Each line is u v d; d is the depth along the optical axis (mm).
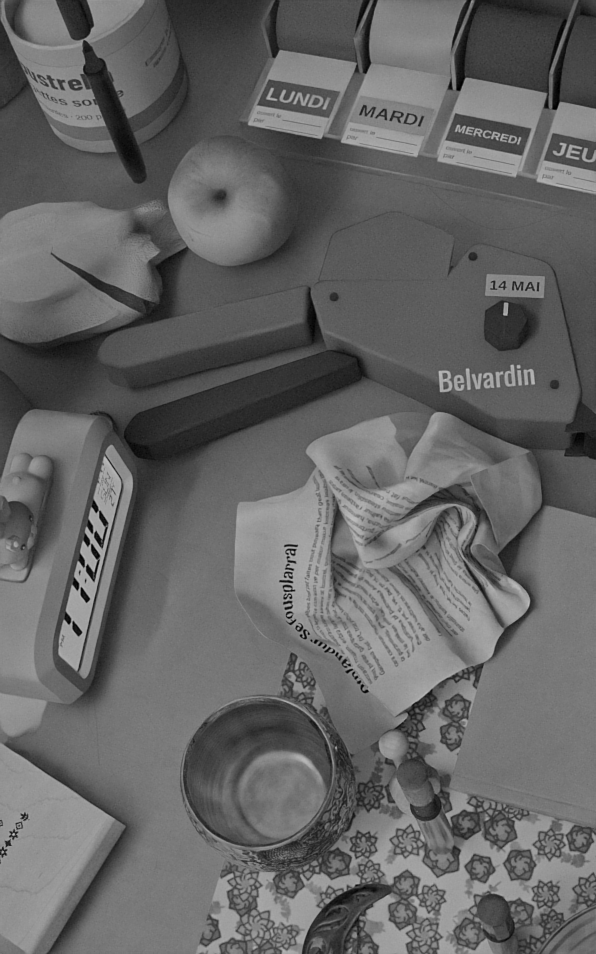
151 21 743
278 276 781
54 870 642
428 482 670
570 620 699
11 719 695
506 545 727
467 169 776
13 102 827
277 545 692
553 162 768
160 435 717
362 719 689
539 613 700
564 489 737
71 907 653
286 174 743
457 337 727
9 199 802
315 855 630
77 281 740
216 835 605
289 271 782
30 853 644
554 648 694
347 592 716
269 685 702
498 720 682
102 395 757
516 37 766
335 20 774
